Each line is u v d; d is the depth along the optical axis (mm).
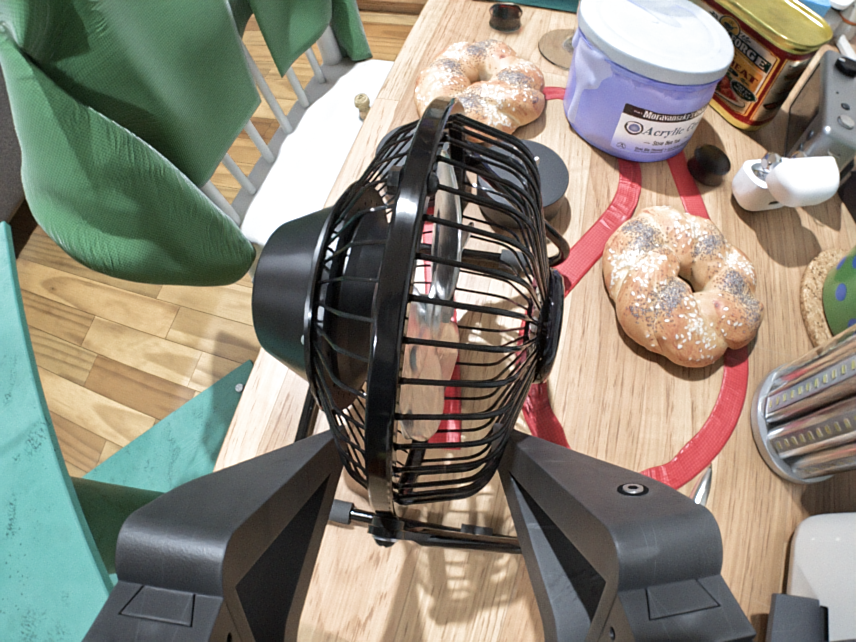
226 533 66
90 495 502
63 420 988
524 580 193
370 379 92
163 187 456
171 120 442
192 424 964
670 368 230
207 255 557
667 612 59
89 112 358
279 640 85
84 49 332
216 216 536
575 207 273
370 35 1511
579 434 219
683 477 206
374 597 193
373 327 91
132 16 365
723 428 214
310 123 707
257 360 244
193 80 468
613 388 227
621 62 227
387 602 192
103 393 1014
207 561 63
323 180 656
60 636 236
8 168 1048
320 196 644
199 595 62
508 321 245
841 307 212
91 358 1054
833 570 147
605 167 286
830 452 168
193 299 1107
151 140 456
